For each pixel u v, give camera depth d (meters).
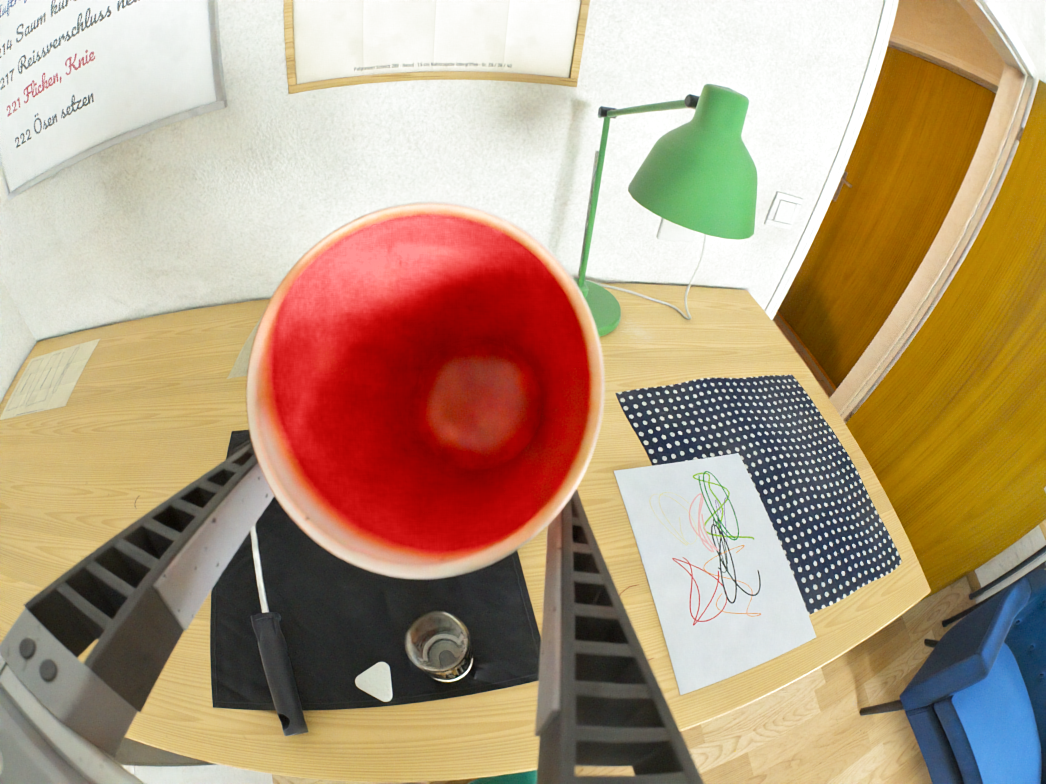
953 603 1.212
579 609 0.071
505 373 0.179
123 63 0.304
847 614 0.423
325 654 0.359
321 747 0.293
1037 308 0.619
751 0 0.428
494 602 0.425
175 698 0.279
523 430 0.176
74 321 0.611
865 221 1.726
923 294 1.121
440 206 0.083
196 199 0.548
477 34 0.465
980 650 0.572
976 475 0.897
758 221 0.796
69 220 0.452
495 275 0.108
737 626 0.418
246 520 0.083
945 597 1.240
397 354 0.148
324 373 0.111
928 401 1.133
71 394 0.510
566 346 0.099
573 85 0.543
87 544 0.357
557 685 0.057
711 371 0.711
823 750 0.884
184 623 0.058
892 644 1.127
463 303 0.136
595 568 0.082
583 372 0.085
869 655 1.111
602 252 0.816
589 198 0.650
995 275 0.773
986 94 0.717
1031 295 0.635
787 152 0.667
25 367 0.526
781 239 0.838
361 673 0.354
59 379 0.526
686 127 0.315
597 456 0.569
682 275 0.888
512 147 0.625
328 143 0.554
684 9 0.454
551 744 0.051
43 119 0.277
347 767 0.284
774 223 0.793
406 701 0.342
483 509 0.113
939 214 1.242
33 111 0.250
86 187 0.428
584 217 0.749
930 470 1.114
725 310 0.851
